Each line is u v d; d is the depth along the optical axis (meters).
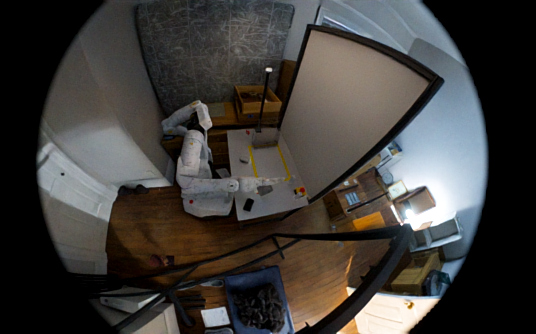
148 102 1.147
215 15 0.793
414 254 1.295
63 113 0.405
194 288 1.009
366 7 0.852
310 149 0.944
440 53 0.731
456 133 0.879
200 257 1.231
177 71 1.134
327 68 0.637
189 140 0.582
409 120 0.291
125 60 0.665
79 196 0.743
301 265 1.326
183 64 1.096
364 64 0.420
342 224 1.693
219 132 1.447
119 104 0.711
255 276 1.151
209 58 1.124
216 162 1.882
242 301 0.912
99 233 0.908
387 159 2.280
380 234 0.324
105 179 1.210
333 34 0.514
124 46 0.595
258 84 1.510
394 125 0.347
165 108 1.447
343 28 1.211
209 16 0.791
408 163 1.817
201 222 1.473
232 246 1.372
